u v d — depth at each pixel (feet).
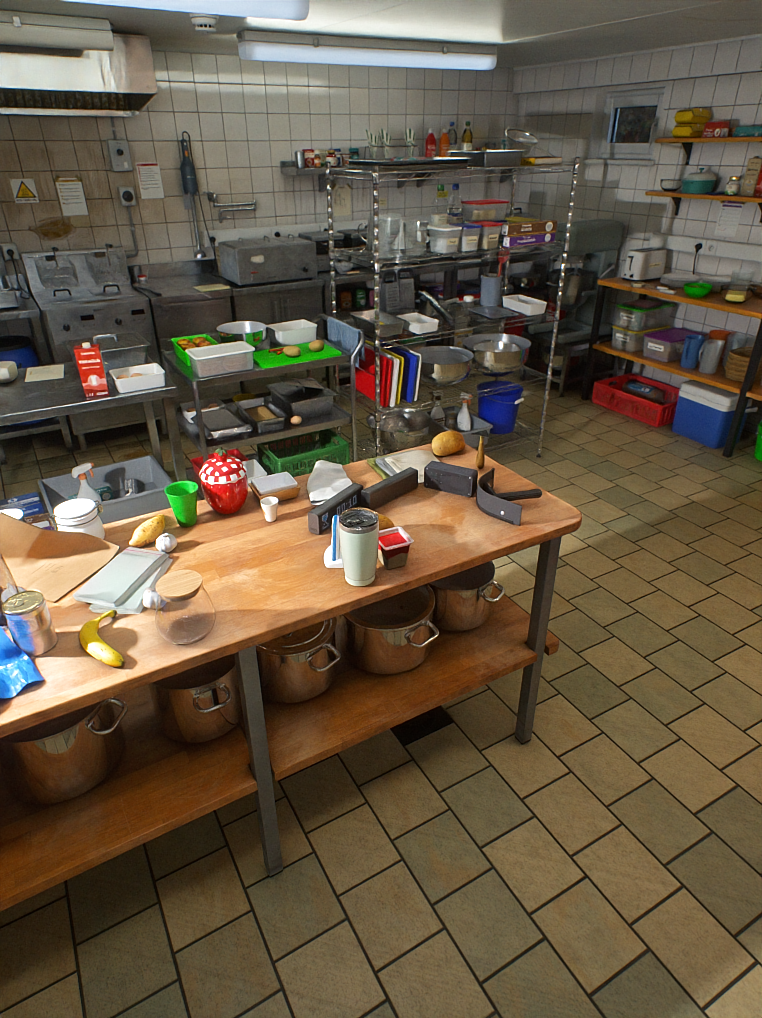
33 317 12.498
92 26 9.767
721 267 14.210
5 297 12.253
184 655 4.306
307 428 10.444
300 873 5.933
